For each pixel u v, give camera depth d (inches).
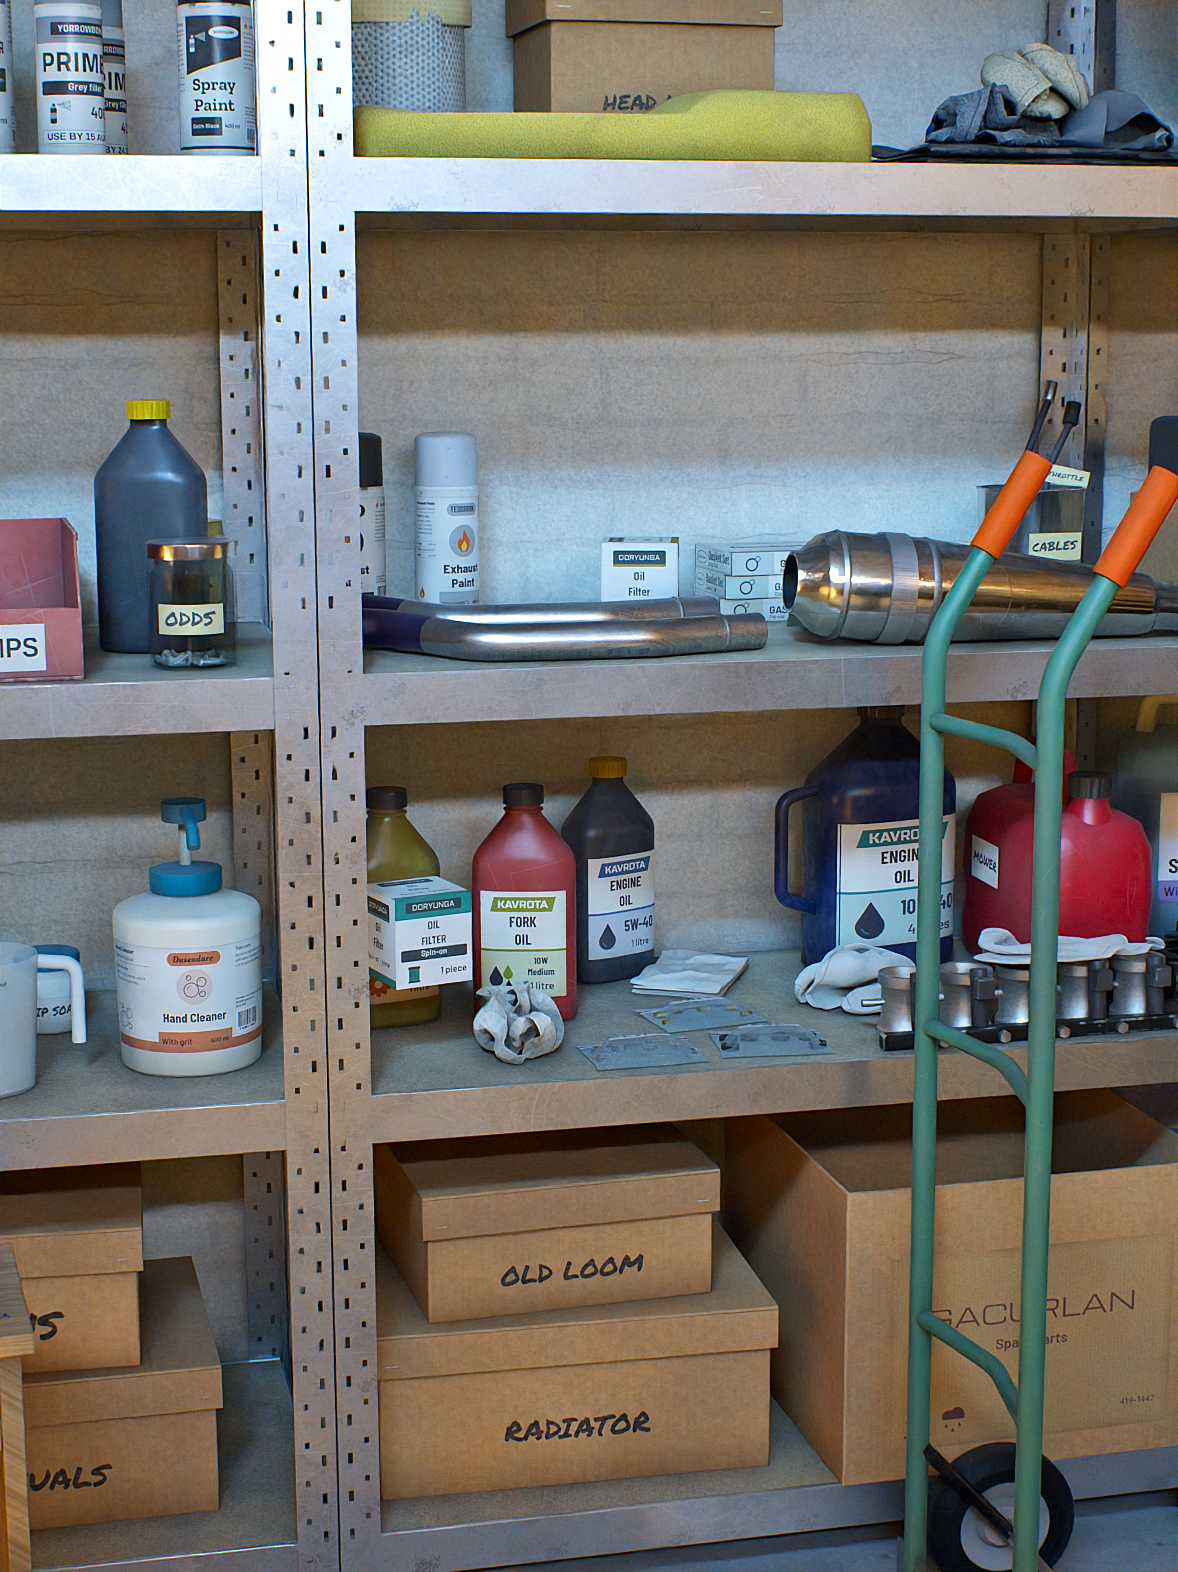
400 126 87.90
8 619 86.36
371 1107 91.09
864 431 109.85
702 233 106.76
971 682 93.65
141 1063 93.61
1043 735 79.08
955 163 93.11
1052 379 110.91
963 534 111.68
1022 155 93.76
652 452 107.89
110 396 102.43
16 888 104.95
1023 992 98.46
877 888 106.51
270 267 85.26
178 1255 109.20
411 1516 95.57
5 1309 79.57
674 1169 98.69
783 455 109.21
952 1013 98.17
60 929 105.65
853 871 106.09
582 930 105.78
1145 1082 98.12
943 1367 98.02
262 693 87.79
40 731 86.29
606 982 106.45
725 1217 111.64
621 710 90.80
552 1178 97.71
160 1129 89.61
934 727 88.76
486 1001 96.29
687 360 107.55
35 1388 93.32
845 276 108.48
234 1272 109.90
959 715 113.10
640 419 107.53
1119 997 100.16
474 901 100.05
